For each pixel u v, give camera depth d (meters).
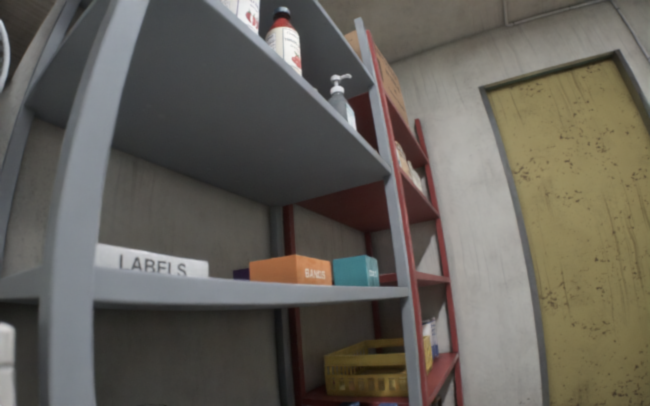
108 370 0.531
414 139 1.518
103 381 0.515
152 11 0.348
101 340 0.539
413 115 1.965
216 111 0.579
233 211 0.980
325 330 1.289
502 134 1.731
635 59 1.300
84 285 0.177
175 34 0.392
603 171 1.392
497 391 1.365
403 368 1.292
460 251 1.645
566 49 1.532
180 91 0.510
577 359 1.264
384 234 1.889
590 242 1.365
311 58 0.908
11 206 0.442
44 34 0.525
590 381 1.198
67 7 0.548
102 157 0.207
